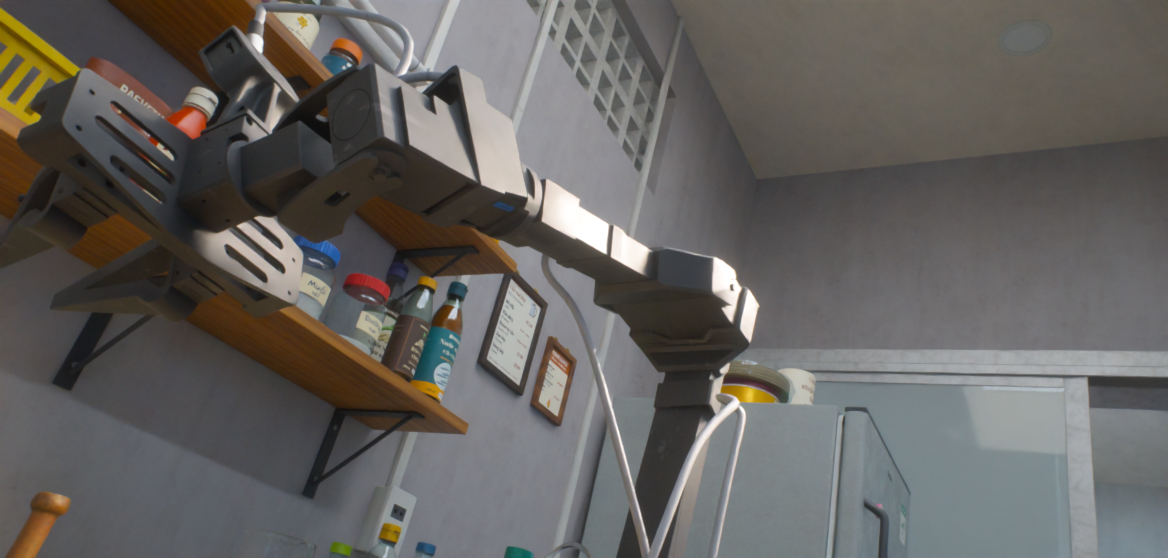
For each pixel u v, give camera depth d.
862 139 3.205
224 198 0.427
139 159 0.412
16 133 0.865
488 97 1.909
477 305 1.844
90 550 1.124
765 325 3.182
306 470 1.427
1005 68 2.774
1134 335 2.616
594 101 2.469
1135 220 2.789
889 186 3.254
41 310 1.080
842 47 2.838
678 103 2.852
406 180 0.423
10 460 1.048
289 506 1.396
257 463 1.345
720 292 0.607
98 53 1.154
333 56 1.295
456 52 1.815
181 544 1.231
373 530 1.514
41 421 1.077
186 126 1.059
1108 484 5.536
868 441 1.977
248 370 1.335
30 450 1.066
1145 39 2.578
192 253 0.426
